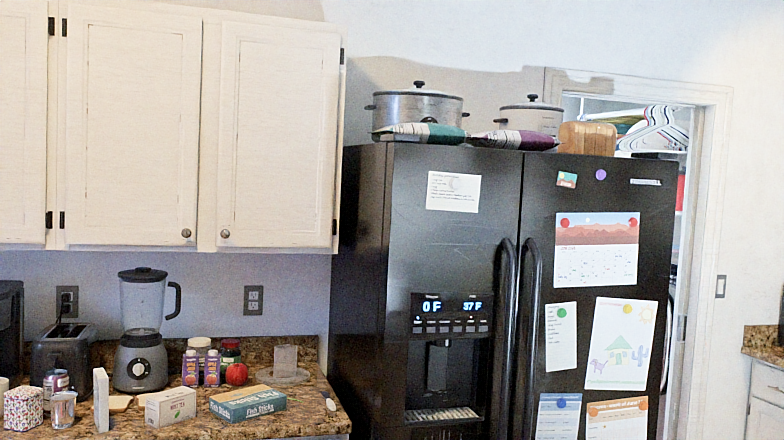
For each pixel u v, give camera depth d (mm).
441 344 1845
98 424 1762
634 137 3229
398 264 1755
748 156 3049
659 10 2841
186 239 2047
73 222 1949
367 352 1931
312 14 2415
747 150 3044
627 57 2816
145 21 1957
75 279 2263
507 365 1803
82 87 1925
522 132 2041
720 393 3126
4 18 1858
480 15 2605
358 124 2502
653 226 1980
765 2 2999
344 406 2207
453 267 1802
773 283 3160
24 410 1742
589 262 1926
